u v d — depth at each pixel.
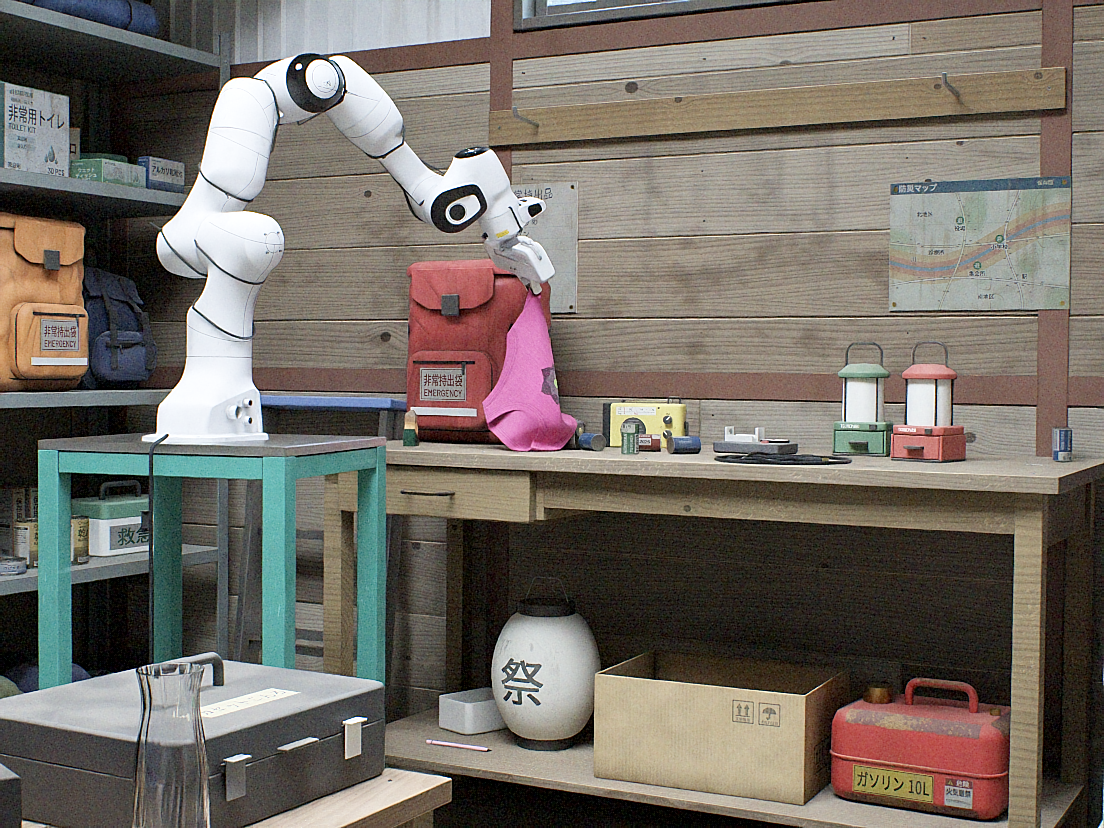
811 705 2.826
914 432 2.837
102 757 1.650
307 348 3.898
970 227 3.105
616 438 3.252
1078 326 3.016
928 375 2.820
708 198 3.379
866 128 3.208
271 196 3.943
